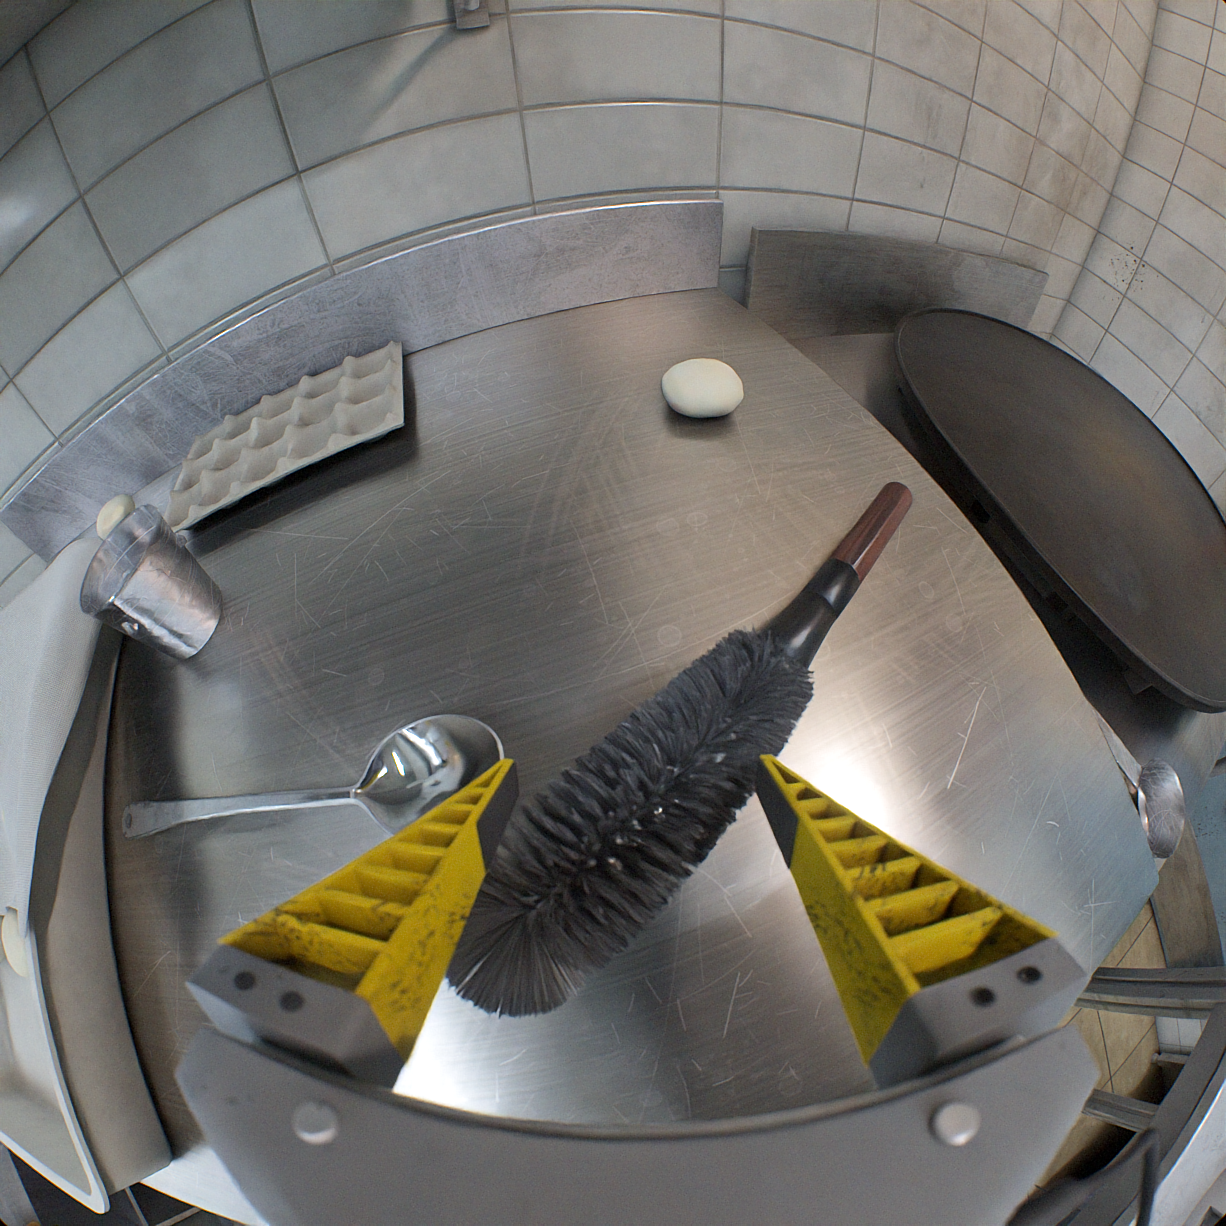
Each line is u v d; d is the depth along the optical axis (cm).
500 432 32.5
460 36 17.1
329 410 35.6
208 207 20.2
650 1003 14.8
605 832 14.0
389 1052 5.1
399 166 25.8
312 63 14.4
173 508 29.8
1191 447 41.5
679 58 22.6
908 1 13.5
